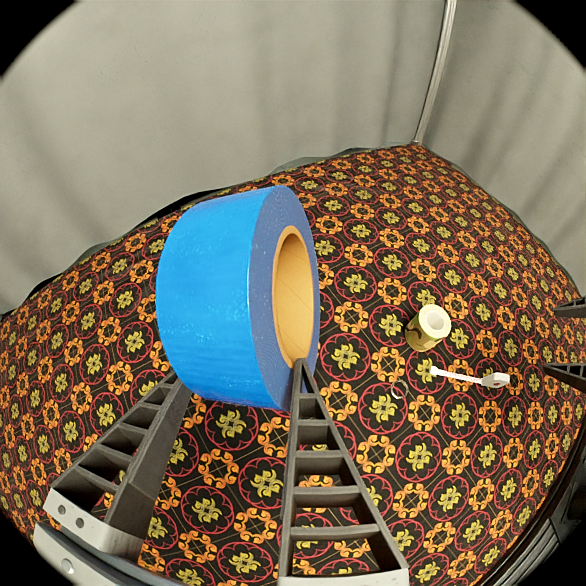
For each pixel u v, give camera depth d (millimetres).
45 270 367
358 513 67
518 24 162
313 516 218
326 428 92
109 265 404
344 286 388
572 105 205
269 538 200
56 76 147
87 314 347
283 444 267
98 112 254
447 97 525
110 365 305
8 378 255
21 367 275
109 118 277
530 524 147
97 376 293
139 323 344
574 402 255
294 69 387
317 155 601
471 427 267
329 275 398
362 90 492
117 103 267
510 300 381
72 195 320
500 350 328
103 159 319
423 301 377
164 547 174
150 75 264
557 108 250
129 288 378
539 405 268
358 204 498
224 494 229
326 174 557
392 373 316
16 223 254
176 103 330
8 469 155
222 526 205
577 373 116
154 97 302
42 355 296
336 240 440
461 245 451
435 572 149
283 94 426
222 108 372
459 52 385
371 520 56
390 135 675
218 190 1889
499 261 434
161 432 90
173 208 686
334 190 522
